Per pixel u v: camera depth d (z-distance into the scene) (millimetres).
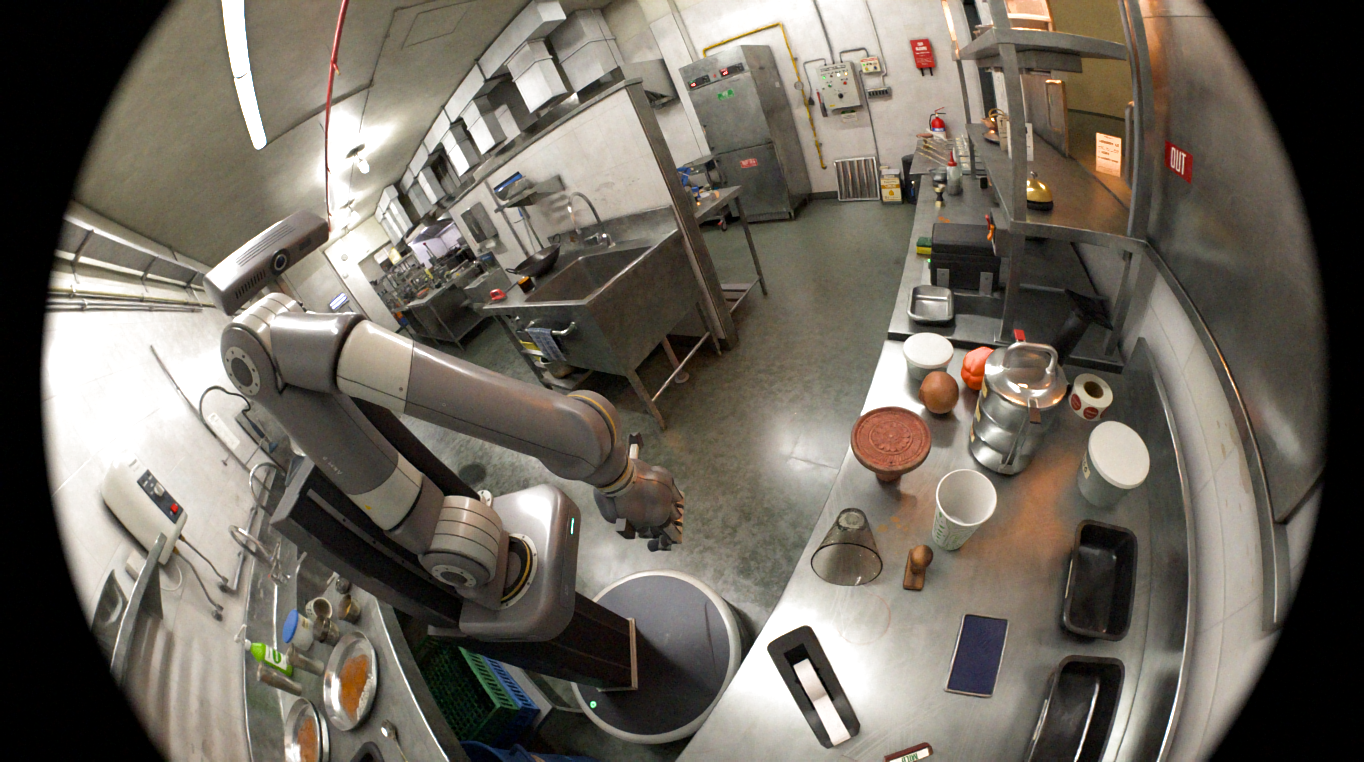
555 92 3255
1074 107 943
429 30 1872
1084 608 243
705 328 2272
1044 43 217
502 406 336
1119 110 722
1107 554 265
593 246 2341
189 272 1166
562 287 2191
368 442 341
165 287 860
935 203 1170
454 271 4925
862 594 418
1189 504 161
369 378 271
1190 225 155
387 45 1670
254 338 202
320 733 332
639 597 1118
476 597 451
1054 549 323
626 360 1754
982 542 390
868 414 523
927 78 2376
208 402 1124
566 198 2177
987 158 720
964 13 1609
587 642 797
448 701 854
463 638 493
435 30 1934
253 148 1339
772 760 293
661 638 986
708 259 2079
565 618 502
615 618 975
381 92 2394
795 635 364
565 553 569
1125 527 268
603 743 929
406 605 438
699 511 1604
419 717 402
